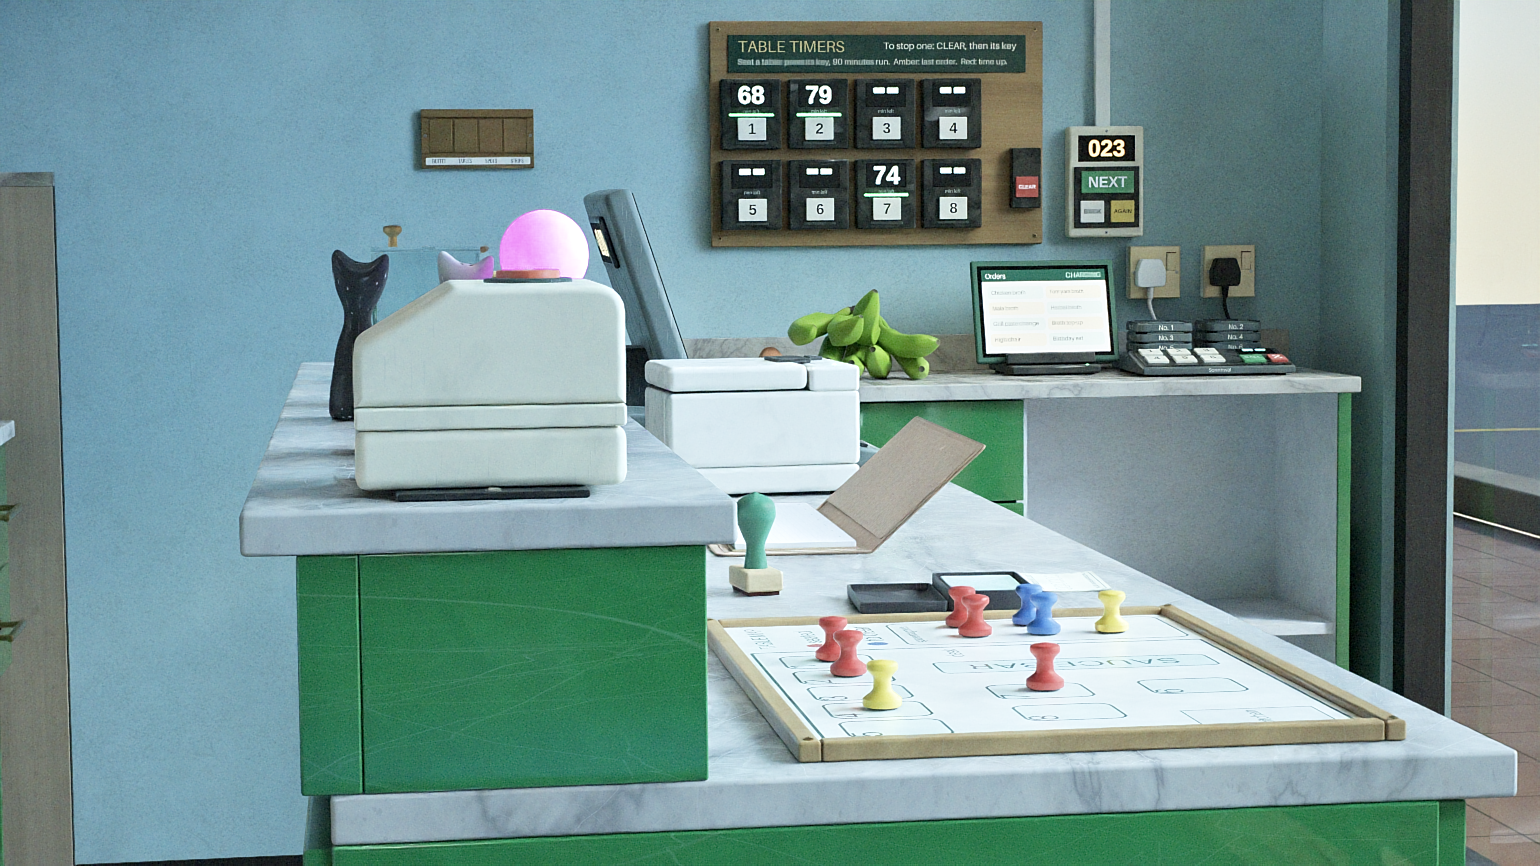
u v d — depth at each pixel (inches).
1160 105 183.07
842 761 55.45
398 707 52.67
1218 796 55.24
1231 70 183.58
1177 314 184.44
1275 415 185.37
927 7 180.23
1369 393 177.04
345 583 52.33
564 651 53.05
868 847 54.26
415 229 176.56
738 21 177.88
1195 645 67.91
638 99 177.96
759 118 177.46
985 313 176.82
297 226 175.46
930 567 84.54
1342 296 181.56
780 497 104.84
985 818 54.65
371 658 52.52
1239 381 170.65
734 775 54.18
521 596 52.84
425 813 52.92
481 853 53.14
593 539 52.75
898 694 61.51
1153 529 184.79
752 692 61.80
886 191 179.32
